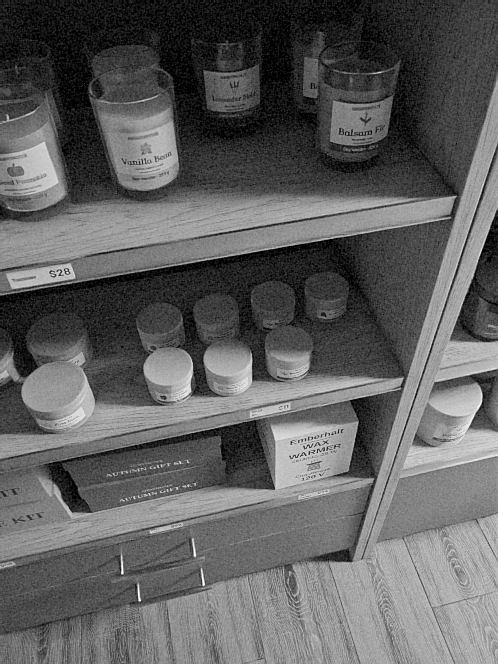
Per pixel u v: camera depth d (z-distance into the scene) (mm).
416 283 663
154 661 1165
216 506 946
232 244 518
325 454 911
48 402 684
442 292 631
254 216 524
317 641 1180
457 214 547
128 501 944
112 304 865
